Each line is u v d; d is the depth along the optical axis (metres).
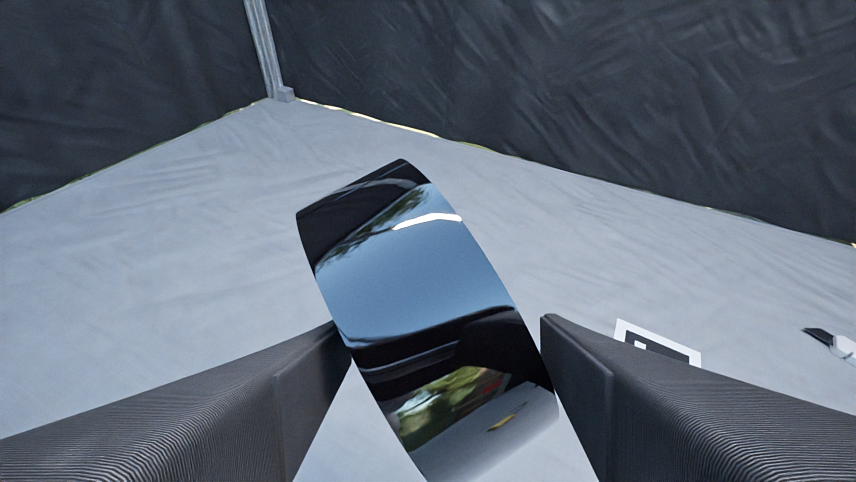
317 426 0.075
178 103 0.671
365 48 0.701
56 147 0.540
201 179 0.589
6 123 0.482
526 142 0.672
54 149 0.538
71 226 0.492
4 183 0.505
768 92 0.480
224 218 0.520
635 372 0.053
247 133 0.713
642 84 0.536
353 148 0.690
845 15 0.413
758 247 0.528
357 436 0.314
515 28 0.566
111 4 0.540
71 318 0.387
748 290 0.464
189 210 0.529
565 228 0.540
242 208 0.539
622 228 0.546
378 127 0.761
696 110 0.528
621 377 0.054
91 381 0.339
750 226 0.565
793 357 0.394
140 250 0.465
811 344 0.408
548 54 0.567
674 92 0.527
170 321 0.390
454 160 0.674
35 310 0.393
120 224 0.500
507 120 0.657
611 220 0.560
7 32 0.460
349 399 0.337
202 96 0.710
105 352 0.360
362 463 0.299
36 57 0.490
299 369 0.068
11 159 0.498
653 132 0.570
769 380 0.373
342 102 0.812
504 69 0.612
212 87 0.723
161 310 0.400
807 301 0.455
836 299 0.460
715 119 0.523
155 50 0.610
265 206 0.545
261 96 0.838
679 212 0.584
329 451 0.304
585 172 0.652
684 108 0.534
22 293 0.408
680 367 0.054
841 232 0.545
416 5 0.611
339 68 0.760
